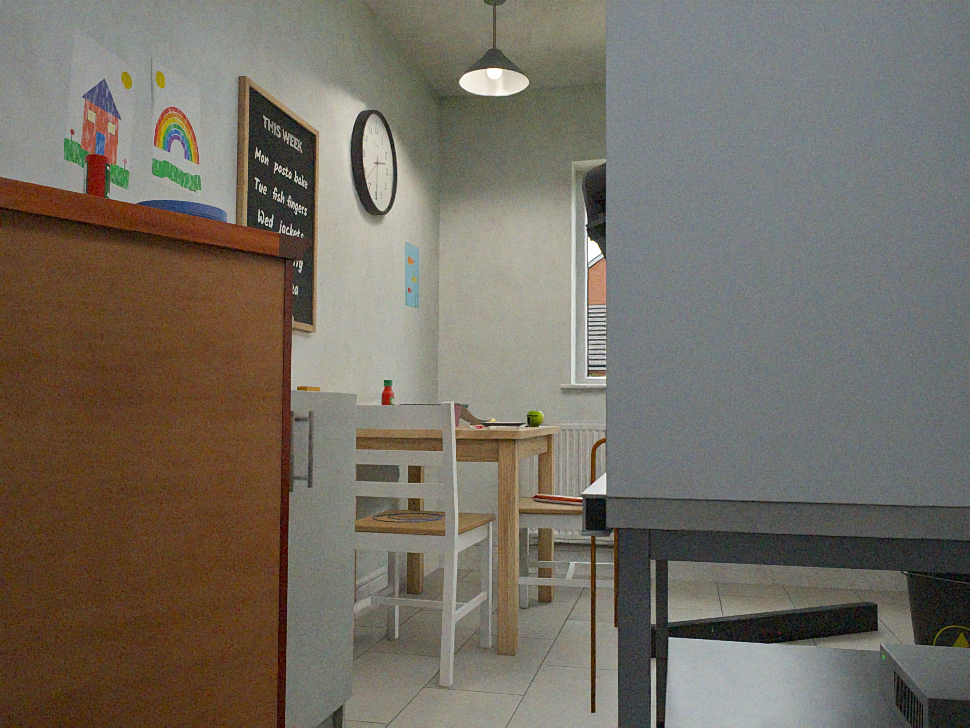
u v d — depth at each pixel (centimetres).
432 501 425.9
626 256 82.1
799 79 79.2
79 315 72.7
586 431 409.8
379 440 293.9
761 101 79.9
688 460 79.8
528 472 416.1
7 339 68.2
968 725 139.8
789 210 78.8
